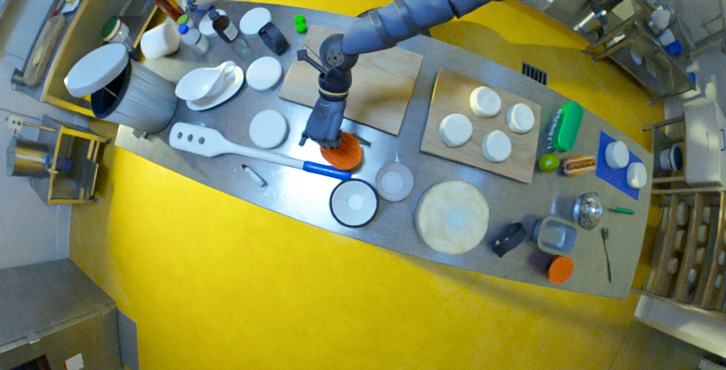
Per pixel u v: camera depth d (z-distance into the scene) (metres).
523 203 0.718
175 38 0.730
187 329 1.537
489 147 0.661
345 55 0.419
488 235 0.713
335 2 1.693
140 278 1.563
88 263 1.566
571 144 0.652
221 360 1.522
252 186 0.726
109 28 1.289
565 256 0.642
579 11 1.491
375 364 1.524
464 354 1.522
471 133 0.663
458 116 0.666
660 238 1.502
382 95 0.710
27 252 1.017
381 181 0.721
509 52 1.663
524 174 0.694
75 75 0.386
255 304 1.556
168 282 1.563
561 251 0.645
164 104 0.680
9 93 0.670
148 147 0.736
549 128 0.733
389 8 0.366
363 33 0.391
